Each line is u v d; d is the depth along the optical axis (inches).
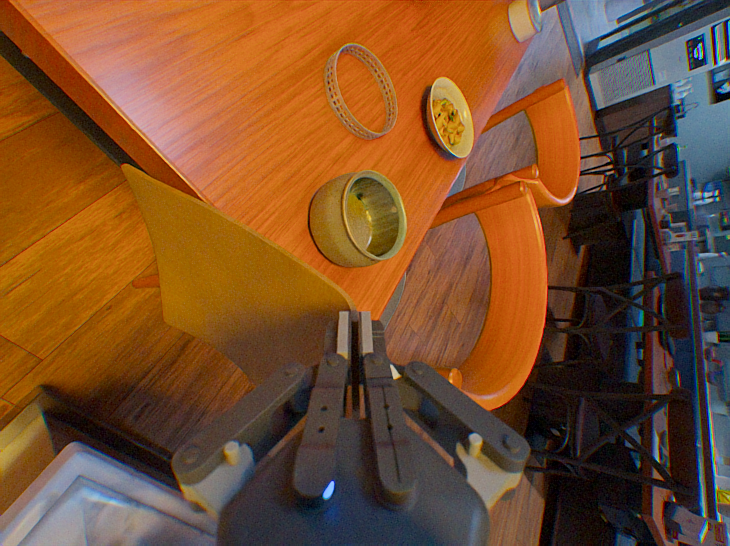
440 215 31.18
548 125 39.56
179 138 10.34
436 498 4.35
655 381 74.36
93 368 31.03
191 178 10.48
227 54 11.66
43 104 30.24
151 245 35.12
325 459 4.41
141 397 33.37
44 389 27.26
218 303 14.20
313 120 14.04
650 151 121.63
